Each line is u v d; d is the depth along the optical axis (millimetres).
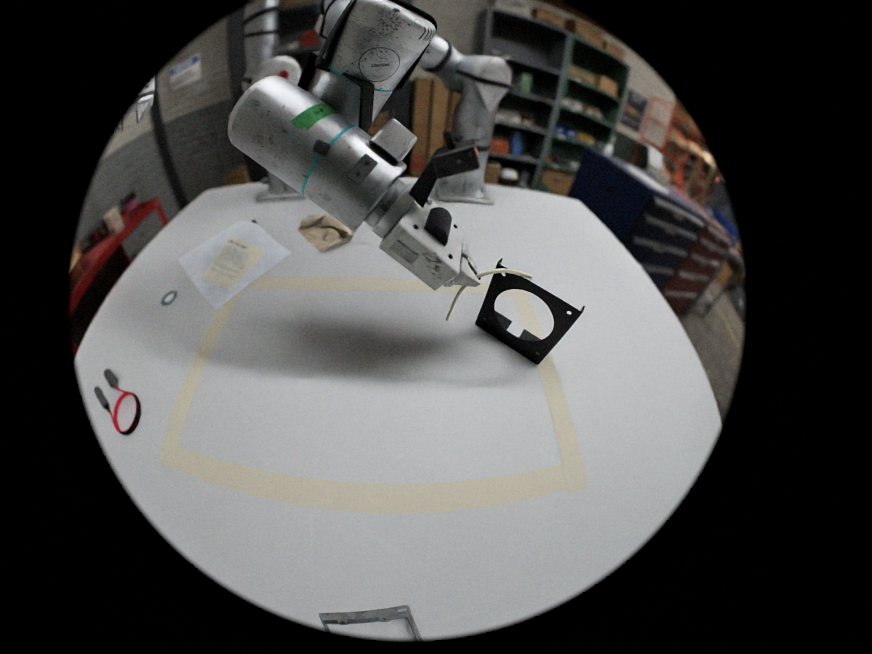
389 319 424
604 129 2228
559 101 1950
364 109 224
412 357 377
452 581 174
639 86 1755
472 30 1751
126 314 381
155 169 1181
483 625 122
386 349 384
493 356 383
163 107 1013
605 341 408
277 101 182
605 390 339
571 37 1349
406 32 159
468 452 284
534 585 156
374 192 228
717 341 1402
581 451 275
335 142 207
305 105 193
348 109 241
